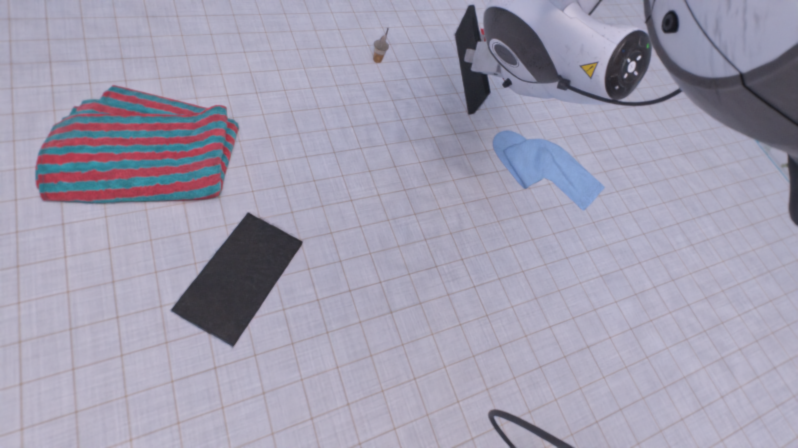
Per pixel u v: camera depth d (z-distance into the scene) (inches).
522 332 24.77
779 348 28.99
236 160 25.20
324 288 23.02
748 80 4.03
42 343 18.80
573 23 16.84
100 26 27.09
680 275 29.76
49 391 18.10
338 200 25.69
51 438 17.43
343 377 21.22
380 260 24.59
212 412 19.18
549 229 28.72
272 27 30.76
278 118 27.31
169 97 26.00
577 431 22.95
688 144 36.68
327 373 21.12
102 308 19.97
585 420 23.33
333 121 28.30
